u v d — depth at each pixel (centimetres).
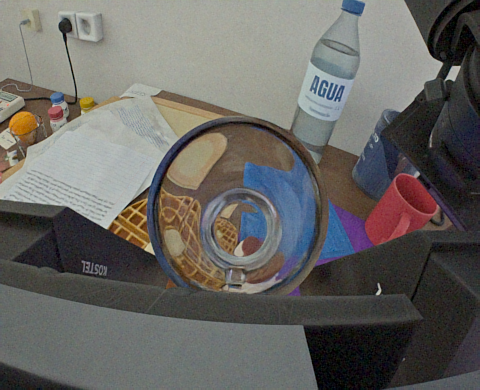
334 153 55.1
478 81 8.4
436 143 14.6
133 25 55.8
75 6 56.0
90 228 5.5
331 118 42.8
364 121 53.4
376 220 38.7
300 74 52.0
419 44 39.7
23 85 75.9
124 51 61.2
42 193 35.9
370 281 6.2
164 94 60.7
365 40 43.2
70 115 67.3
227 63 55.6
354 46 44.6
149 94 58.7
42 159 40.3
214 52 54.9
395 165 23.4
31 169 38.5
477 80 8.4
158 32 55.4
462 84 9.4
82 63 67.5
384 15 39.1
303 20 44.9
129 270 7.9
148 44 58.1
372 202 46.8
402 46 41.2
